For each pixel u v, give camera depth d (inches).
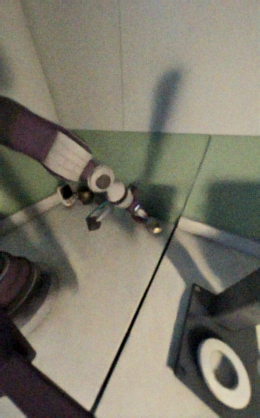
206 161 12.50
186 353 8.89
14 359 5.71
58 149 4.81
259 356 8.68
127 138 15.74
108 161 19.72
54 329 10.52
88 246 17.03
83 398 7.91
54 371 8.79
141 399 7.82
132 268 14.41
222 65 8.82
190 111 11.13
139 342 9.76
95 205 24.63
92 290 12.75
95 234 18.68
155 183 17.26
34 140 4.63
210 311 10.69
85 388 8.20
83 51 13.06
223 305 9.18
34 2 12.97
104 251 16.32
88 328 10.50
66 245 17.28
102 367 8.86
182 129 12.21
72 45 13.30
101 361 9.07
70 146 4.83
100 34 11.52
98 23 11.16
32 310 10.15
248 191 12.01
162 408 7.56
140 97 12.61
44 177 21.84
